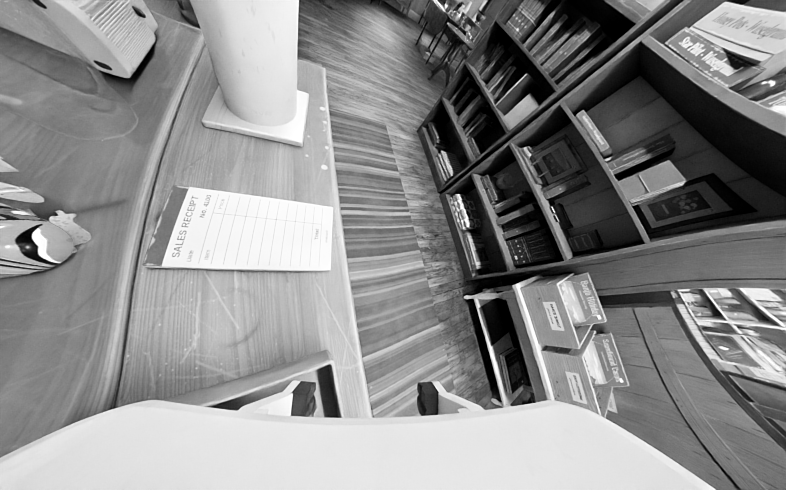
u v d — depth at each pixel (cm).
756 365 193.4
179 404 5.3
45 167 11.2
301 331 16.5
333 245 21.0
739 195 53.8
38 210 10.4
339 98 155.5
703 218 57.9
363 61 200.6
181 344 12.0
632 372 78.9
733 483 60.6
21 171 10.7
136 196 13.4
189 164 16.3
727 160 55.1
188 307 13.0
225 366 12.9
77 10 11.8
